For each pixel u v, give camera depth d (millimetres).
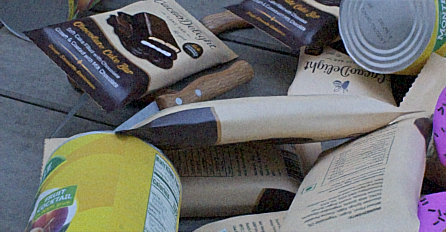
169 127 418
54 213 369
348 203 376
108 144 408
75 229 356
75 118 555
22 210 475
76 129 545
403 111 457
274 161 488
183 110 425
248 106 436
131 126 501
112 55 519
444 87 516
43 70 606
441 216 396
